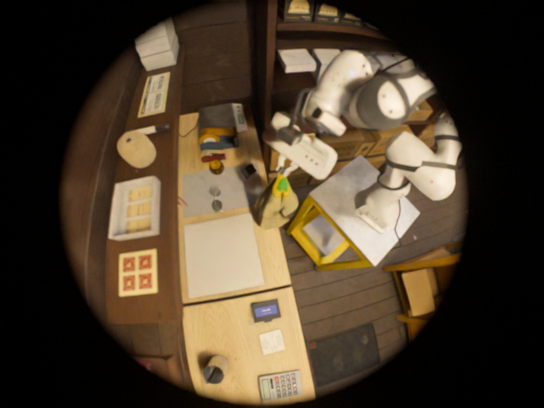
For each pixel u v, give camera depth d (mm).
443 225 1715
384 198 653
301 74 827
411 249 1622
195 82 893
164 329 508
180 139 976
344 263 953
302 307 1442
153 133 481
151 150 420
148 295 324
